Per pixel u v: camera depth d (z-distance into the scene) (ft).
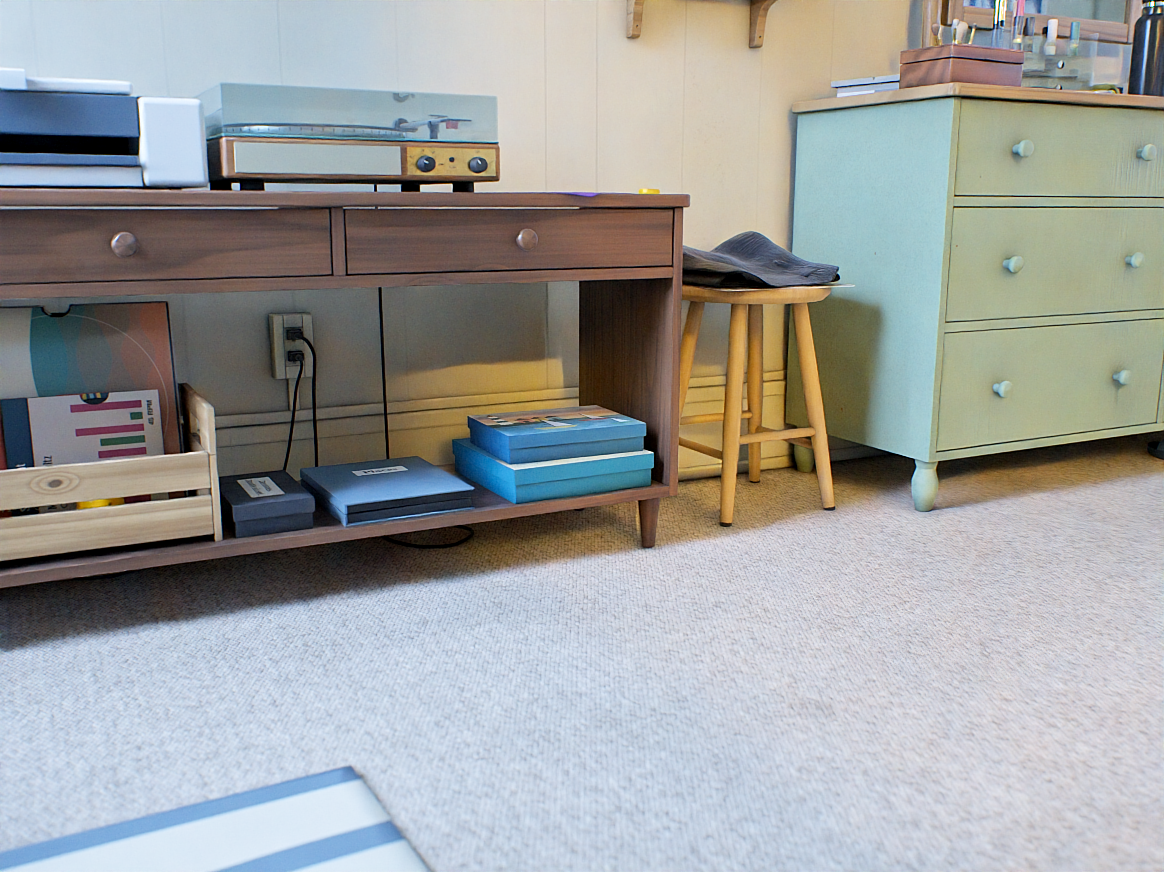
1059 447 9.237
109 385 5.580
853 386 7.655
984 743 4.147
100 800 3.738
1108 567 6.171
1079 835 3.542
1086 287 7.477
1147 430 8.055
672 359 6.219
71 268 4.736
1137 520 7.095
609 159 7.380
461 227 5.508
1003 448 7.391
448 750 4.085
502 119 6.984
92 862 3.336
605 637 5.156
